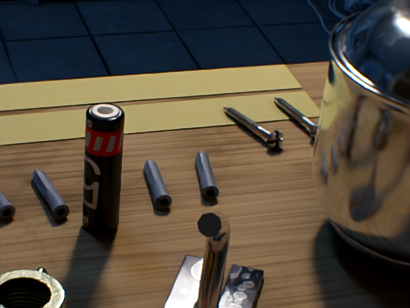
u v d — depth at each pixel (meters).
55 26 2.609
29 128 0.494
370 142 0.386
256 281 0.409
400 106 0.371
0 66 2.431
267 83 0.542
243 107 0.521
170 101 0.523
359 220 0.402
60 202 0.439
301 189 0.467
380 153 0.385
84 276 0.411
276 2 2.795
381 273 0.422
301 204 0.458
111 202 0.425
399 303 0.408
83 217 0.433
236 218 0.447
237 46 2.575
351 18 0.424
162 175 0.470
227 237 0.380
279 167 0.480
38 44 2.528
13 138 0.487
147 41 2.570
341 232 0.426
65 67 2.443
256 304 0.403
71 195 0.454
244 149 0.491
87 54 2.500
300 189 0.467
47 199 0.444
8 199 0.449
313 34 2.653
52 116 0.504
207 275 0.384
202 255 0.425
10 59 2.463
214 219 0.354
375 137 0.384
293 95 0.533
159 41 2.574
